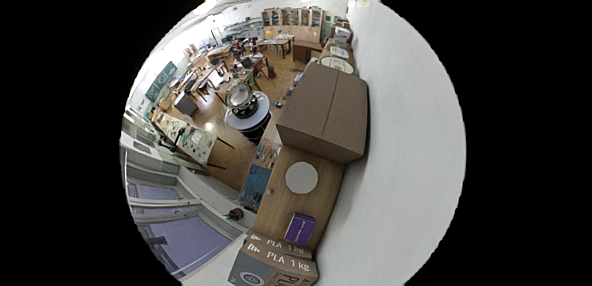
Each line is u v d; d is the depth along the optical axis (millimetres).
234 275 140
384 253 66
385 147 174
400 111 133
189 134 1712
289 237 261
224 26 2717
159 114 2129
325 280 125
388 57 145
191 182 1260
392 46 107
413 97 92
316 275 151
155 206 333
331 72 307
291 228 269
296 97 276
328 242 243
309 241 302
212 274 170
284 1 1530
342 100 272
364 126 250
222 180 2170
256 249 205
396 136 143
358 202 210
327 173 364
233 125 1503
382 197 139
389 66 152
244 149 2343
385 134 181
